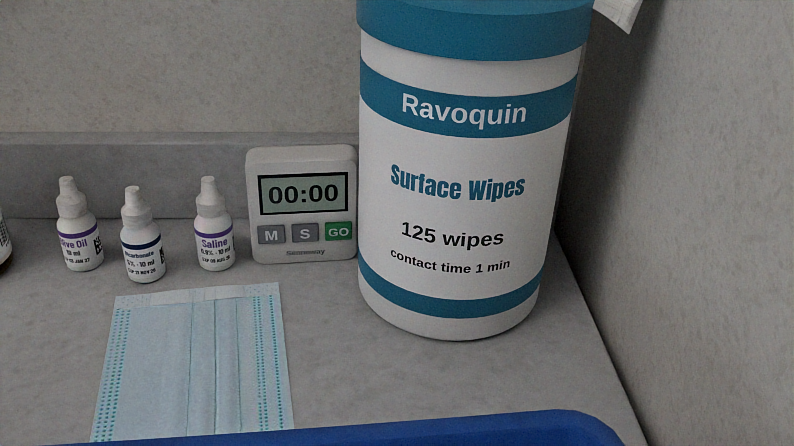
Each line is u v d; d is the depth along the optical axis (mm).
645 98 380
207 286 442
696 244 324
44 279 441
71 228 431
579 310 436
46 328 403
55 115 476
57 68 459
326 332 411
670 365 350
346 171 435
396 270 391
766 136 269
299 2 447
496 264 379
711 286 311
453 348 403
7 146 466
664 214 358
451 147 340
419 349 401
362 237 411
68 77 463
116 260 461
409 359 394
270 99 480
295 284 447
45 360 382
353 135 491
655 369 368
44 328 403
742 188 286
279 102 481
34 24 443
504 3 309
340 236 457
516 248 379
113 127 483
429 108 333
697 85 323
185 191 493
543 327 421
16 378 370
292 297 436
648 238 377
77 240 434
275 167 426
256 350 395
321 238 458
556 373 389
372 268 407
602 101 444
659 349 363
